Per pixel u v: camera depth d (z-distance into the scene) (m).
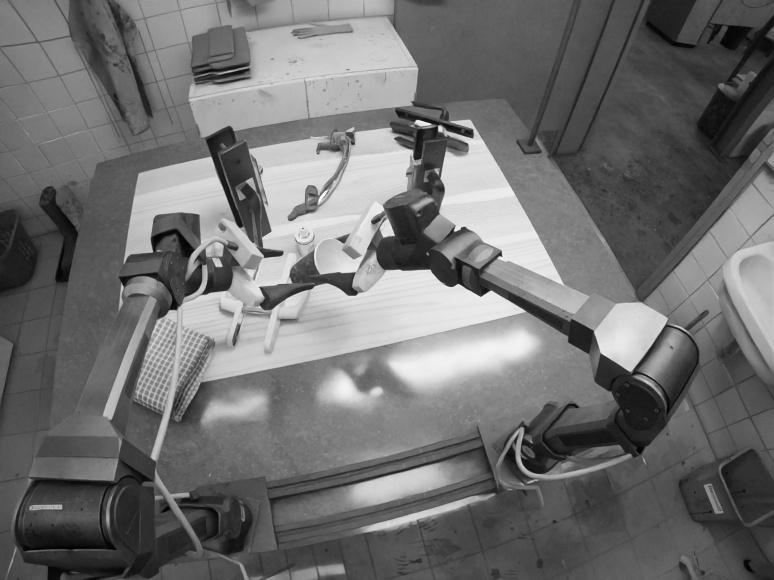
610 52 1.912
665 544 1.334
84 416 0.283
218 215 0.988
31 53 1.248
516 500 1.452
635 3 1.660
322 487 0.652
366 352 0.822
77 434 0.270
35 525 0.226
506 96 2.012
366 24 1.553
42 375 1.566
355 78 1.341
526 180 1.115
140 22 1.314
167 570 1.218
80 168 1.757
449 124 1.106
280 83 1.286
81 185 1.840
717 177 2.616
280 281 0.896
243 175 0.787
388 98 1.446
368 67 1.353
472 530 1.388
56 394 0.714
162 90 1.599
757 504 1.234
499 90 1.969
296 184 1.055
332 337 0.833
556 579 1.282
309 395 0.768
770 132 1.076
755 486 1.259
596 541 1.357
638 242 2.185
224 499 0.502
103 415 0.287
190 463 0.679
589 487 1.477
